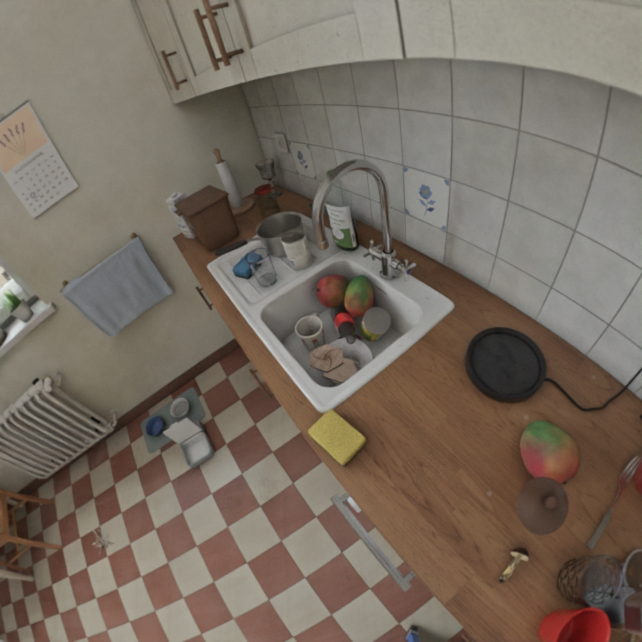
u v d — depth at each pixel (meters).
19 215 0.846
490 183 0.519
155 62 0.836
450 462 0.471
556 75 0.274
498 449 0.459
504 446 0.459
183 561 1.148
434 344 0.638
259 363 0.720
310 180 1.134
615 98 0.219
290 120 0.969
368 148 0.758
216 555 1.154
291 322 0.939
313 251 0.973
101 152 0.931
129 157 1.010
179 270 1.444
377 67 0.543
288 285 0.879
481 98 0.413
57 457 1.454
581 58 0.104
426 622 0.797
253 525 1.229
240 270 0.941
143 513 1.344
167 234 1.303
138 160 1.039
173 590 1.050
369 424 0.559
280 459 1.426
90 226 1.066
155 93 0.915
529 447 0.395
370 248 0.805
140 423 1.750
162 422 1.666
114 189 1.047
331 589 0.978
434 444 0.501
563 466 0.341
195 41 0.524
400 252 0.867
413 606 0.857
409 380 0.599
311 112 0.847
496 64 0.343
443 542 0.388
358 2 0.204
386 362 0.636
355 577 0.994
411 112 0.564
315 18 0.265
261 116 1.113
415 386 0.586
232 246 0.941
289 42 0.320
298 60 0.335
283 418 1.575
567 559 0.295
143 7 0.597
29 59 0.543
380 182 0.593
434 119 0.530
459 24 0.156
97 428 1.460
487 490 0.421
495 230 0.578
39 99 0.662
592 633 0.169
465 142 0.507
